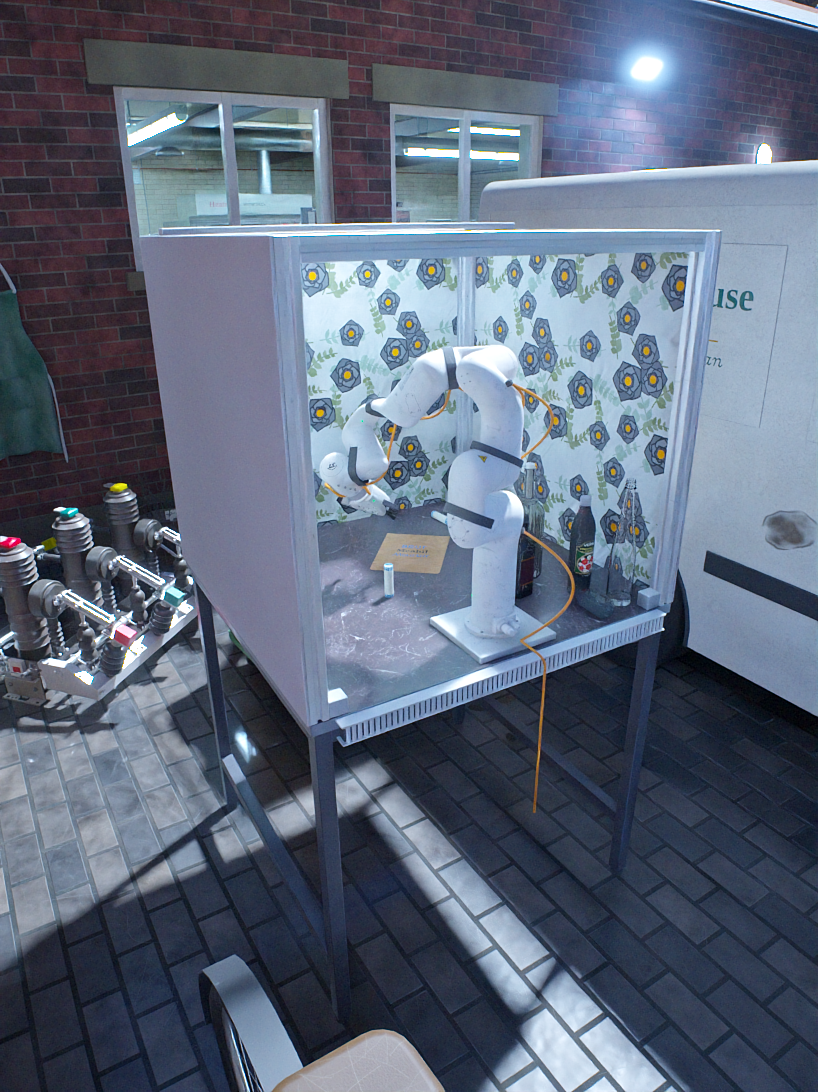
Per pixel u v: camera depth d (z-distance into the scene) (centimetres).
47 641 301.1
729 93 575.2
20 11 329.8
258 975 187.6
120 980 186.0
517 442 148.5
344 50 412.6
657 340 168.0
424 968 189.2
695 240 146.4
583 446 197.0
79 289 383.6
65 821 237.9
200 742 275.4
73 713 292.1
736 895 208.0
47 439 396.7
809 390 214.4
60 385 394.3
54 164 358.6
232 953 193.6
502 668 156.0
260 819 209.2
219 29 376.1
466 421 239.5
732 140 593.6
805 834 228.4
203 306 140.5
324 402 216.0
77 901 208.7
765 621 244.6
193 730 282.0
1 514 399.8
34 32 335.5
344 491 173.1
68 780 256.1
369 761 264.9
